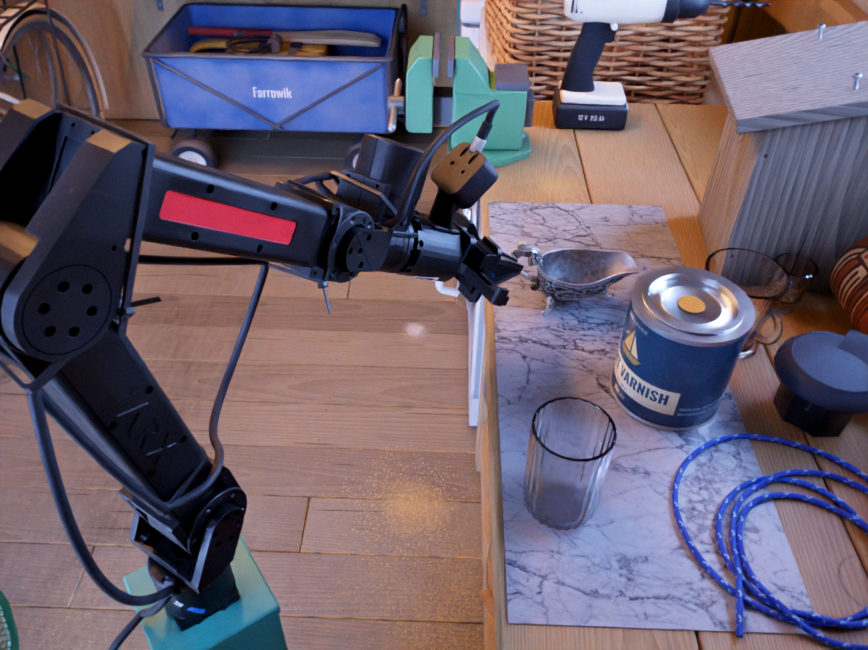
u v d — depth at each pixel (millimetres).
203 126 2600
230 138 3025
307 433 1852
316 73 2459
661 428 698
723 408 722
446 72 2965
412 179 598
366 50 2870
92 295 373
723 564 594
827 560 599
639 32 1252
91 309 381
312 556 1593
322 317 2187
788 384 672
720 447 685
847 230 803
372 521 1662
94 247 363
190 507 544
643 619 558
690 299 669
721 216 871
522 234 944
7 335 351
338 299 2251
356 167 629
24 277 342
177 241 431
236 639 623
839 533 618
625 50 1356
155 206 406
